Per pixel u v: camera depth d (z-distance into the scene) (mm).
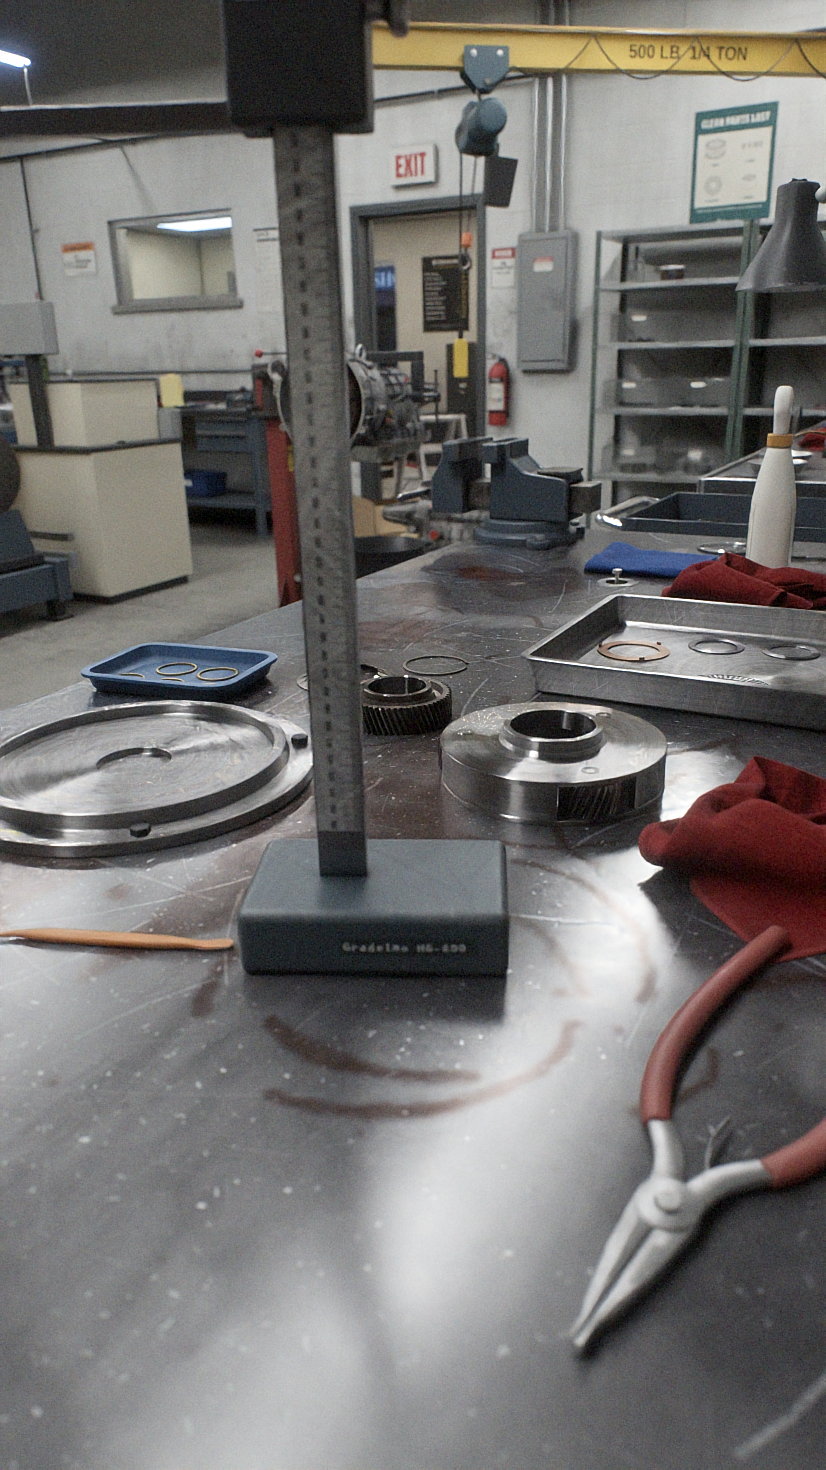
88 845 692
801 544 1752
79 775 803
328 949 549
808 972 550
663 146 5832
